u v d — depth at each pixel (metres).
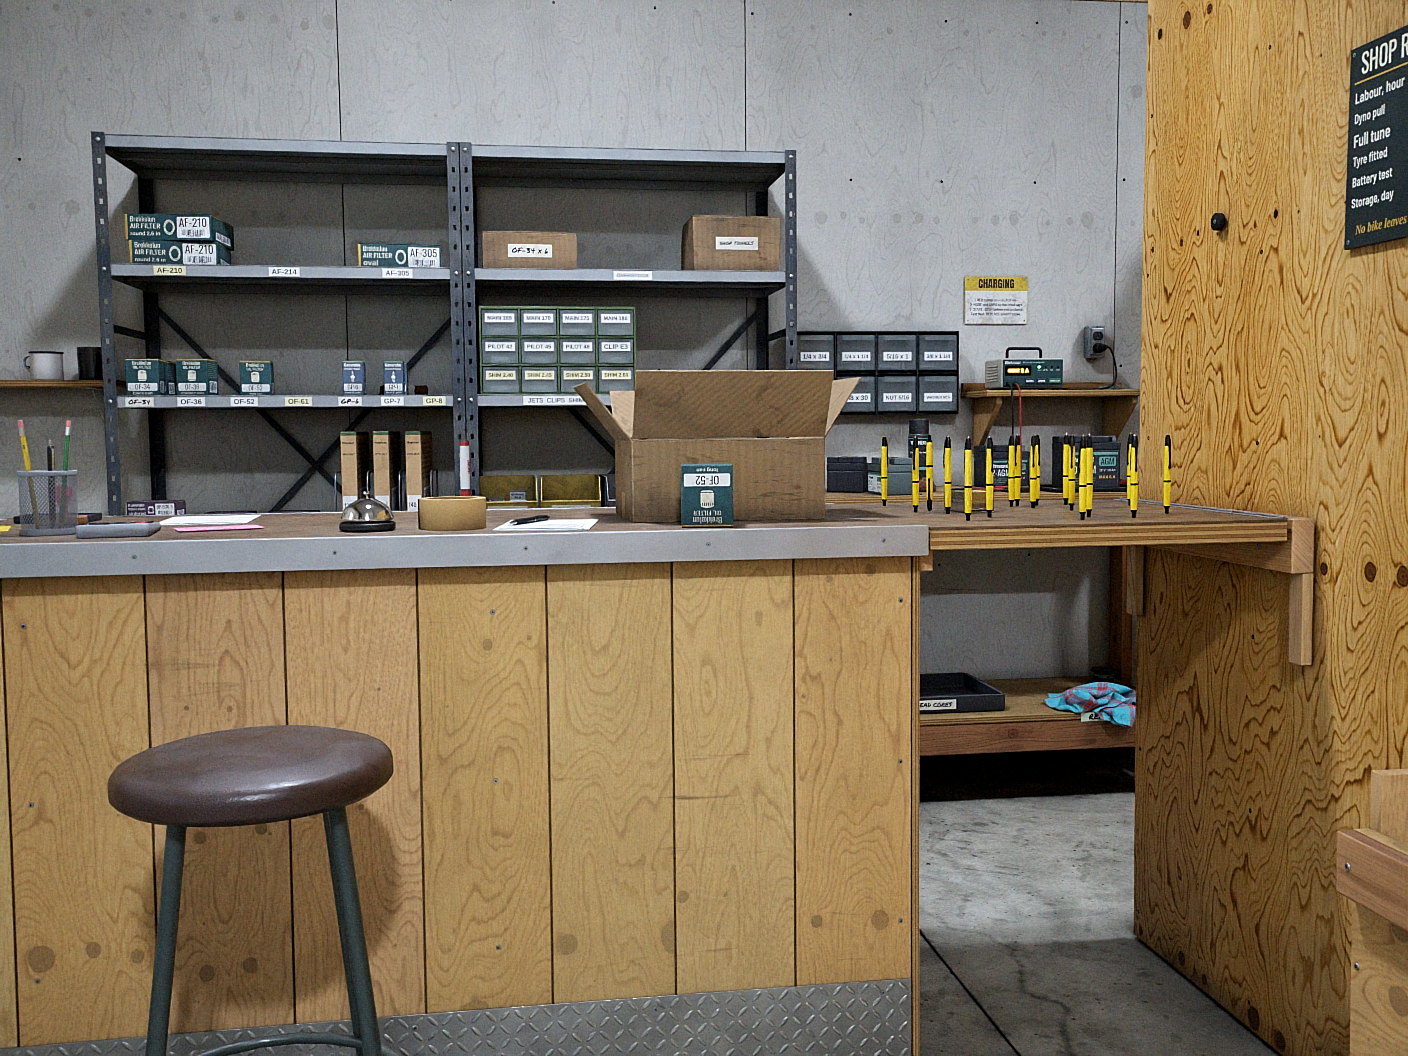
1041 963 2.676
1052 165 4.220
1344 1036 2.095
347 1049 1.994
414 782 1.983
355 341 3.940
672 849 2.050
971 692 4.066
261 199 3.873
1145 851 2.736
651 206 4.041
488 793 2.001
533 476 3.844
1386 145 1.937
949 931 2.845
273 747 1.636
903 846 2.105
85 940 1.929
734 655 2.043
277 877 1.963
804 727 2.067
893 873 2.106
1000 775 4.098
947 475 2.311
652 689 2.027
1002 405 4.252
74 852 1.918
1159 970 2.640
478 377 3.984
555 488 3.914
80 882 1.923
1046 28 4.186
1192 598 2.524
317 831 1.967
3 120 3.758
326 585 1.944
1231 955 2.417
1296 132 2.171
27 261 3.792
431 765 1.985
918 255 4.176
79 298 3.819
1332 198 2.079
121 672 1.910
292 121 3.871
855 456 3.889
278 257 3.891
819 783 2.077
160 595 1.911
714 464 2.055
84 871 1.922
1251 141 2.300
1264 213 2.264
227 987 1.964
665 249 4.057
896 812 2.099
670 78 4.023
